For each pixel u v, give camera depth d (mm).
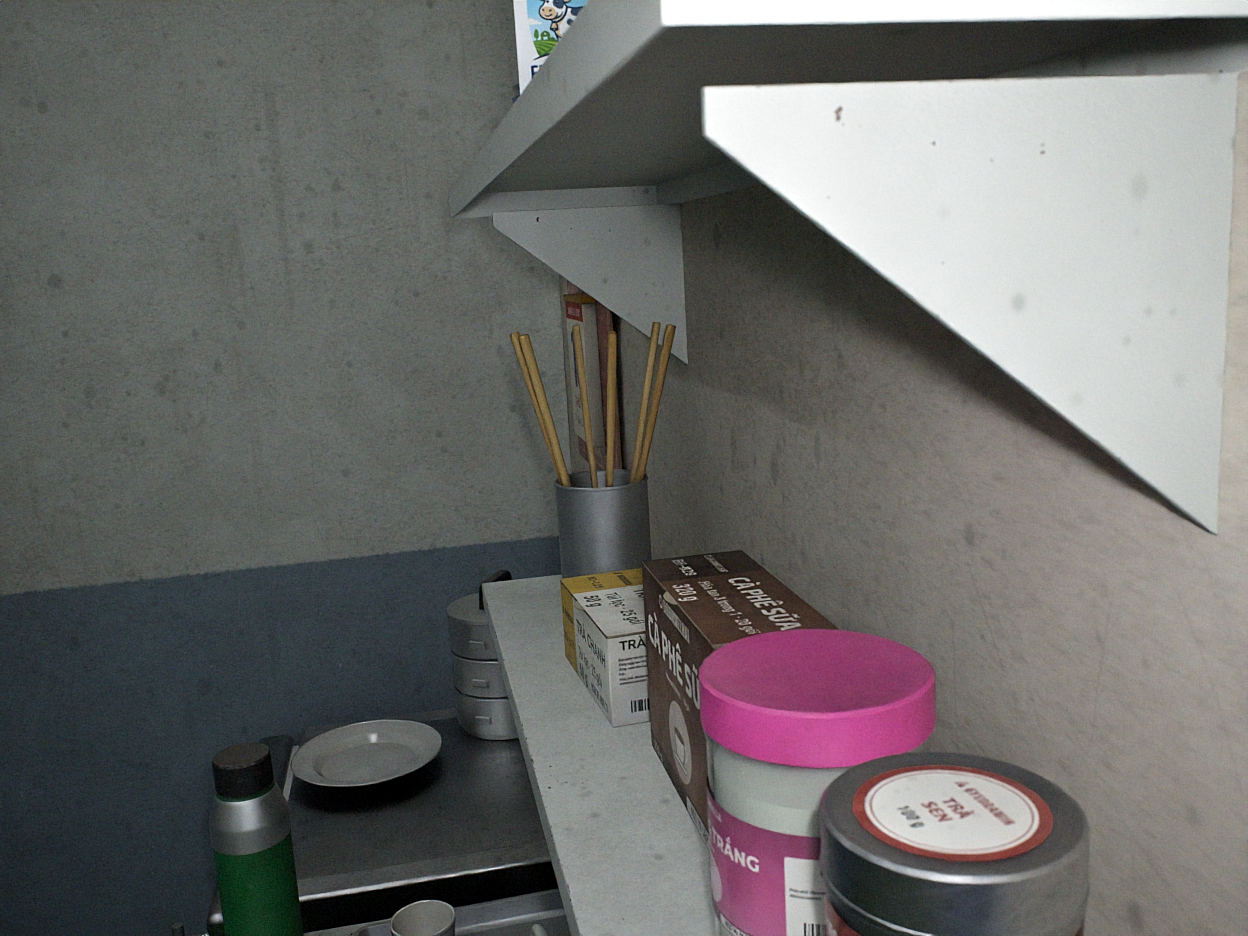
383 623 1696
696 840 562
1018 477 451
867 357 587
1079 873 305
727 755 449
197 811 1686
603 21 256
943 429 511
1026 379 319
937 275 307
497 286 1643
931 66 405
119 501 1585
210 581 1631
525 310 1658
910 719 401
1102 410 326
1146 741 385
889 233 302
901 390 550
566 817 593
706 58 362
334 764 1480
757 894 416
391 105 1568
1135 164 314
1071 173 310
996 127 303
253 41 1517
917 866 299
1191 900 370
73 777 1639
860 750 393
